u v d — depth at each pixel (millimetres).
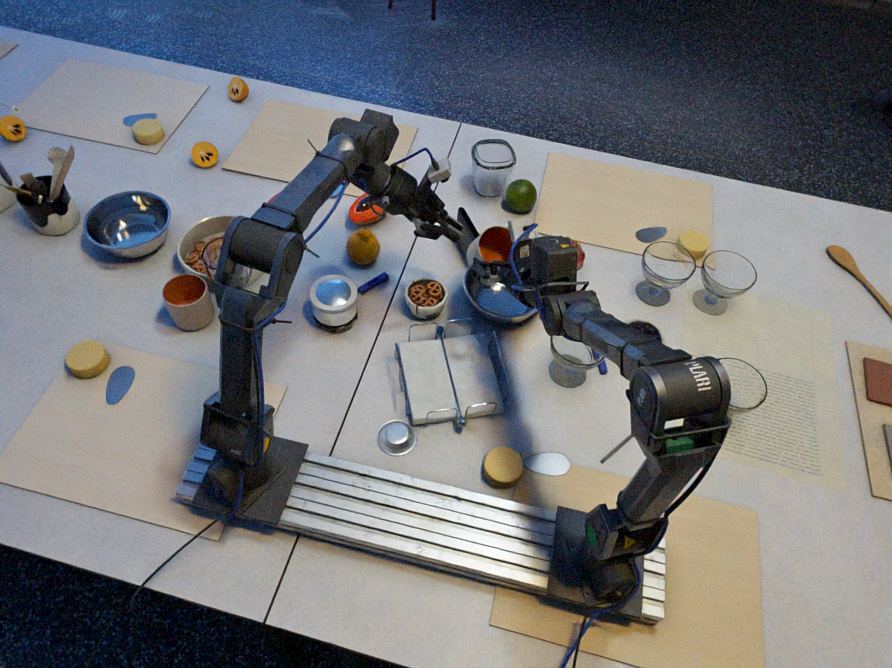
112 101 1650
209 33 3282
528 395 1208
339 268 1366
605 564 910
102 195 1454
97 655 1606
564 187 1554
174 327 1253
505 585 993
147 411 1139
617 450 1149
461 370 1206
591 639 960
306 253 1386
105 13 3336
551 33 3471
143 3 3414
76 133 1568
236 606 962
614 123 3028
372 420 1158
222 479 945
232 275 822
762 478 1135
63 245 1360
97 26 3261
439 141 1636
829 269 1447
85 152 1536
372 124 1052
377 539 989
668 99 3168
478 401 1169
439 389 1179
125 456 1087
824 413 1221
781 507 1105
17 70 1711
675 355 702
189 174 1511
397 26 3424
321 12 3464
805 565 1048
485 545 994
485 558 988
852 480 1142
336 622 957
